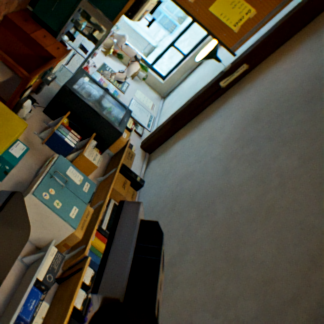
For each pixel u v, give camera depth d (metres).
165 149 3.935
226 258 1.793
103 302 0.072
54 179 2.366
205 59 3.525
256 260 1.612
